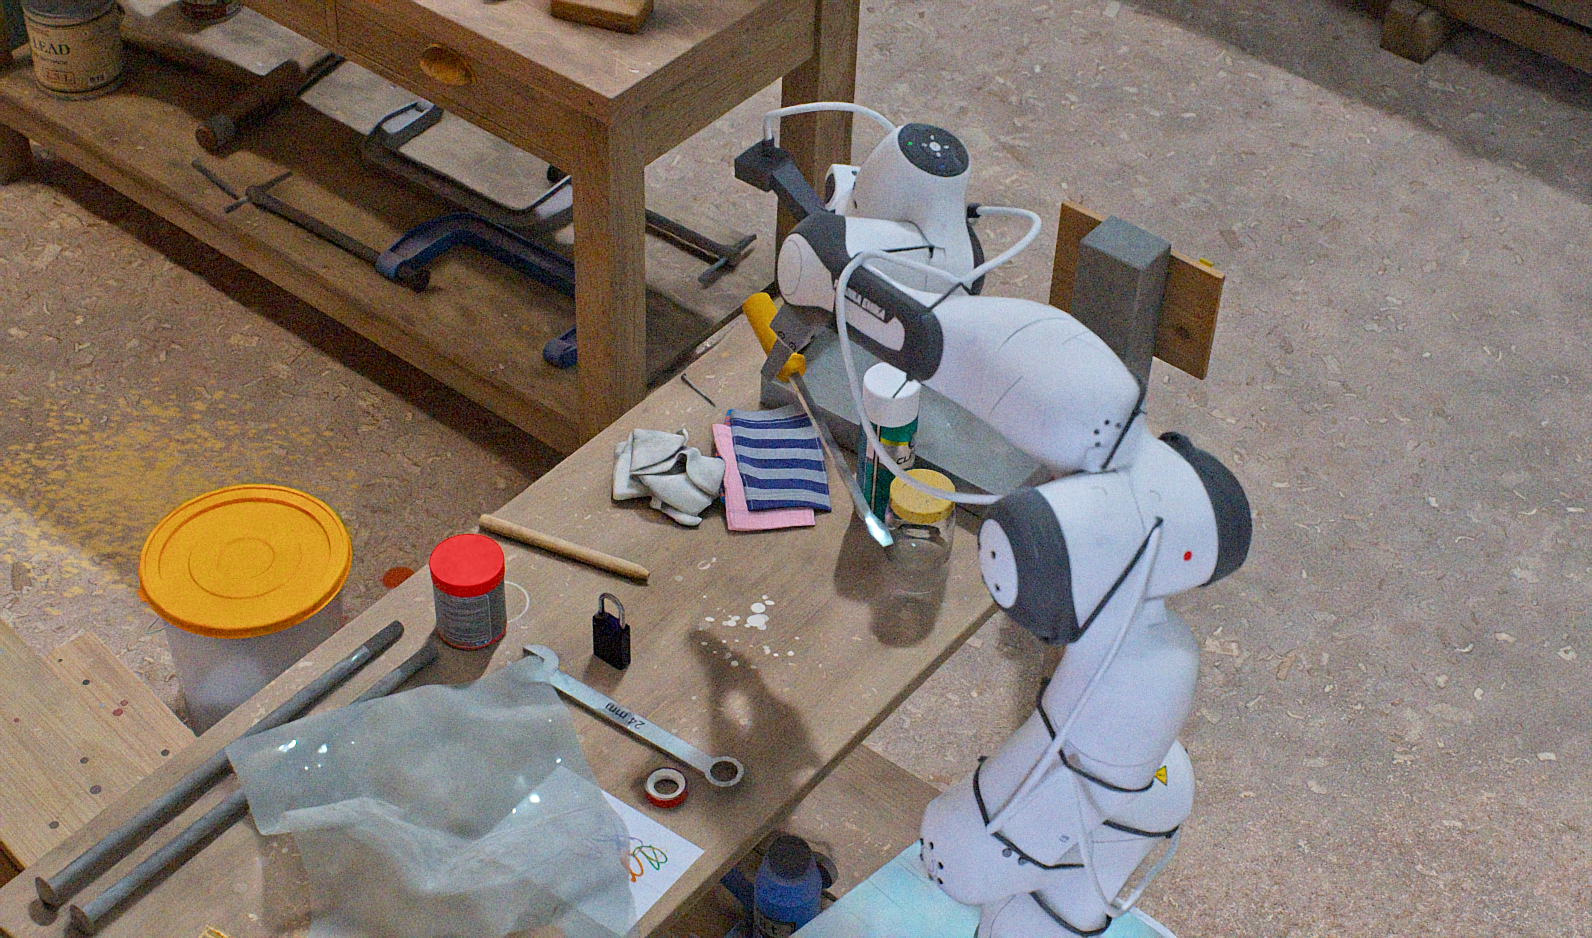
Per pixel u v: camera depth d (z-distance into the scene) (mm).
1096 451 1860
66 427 3767
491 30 3114
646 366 3609
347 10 3334
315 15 3387
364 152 3927
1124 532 1825
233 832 2295
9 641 2821
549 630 2519
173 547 3180
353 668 2450
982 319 1953
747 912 3022
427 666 2470
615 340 3346
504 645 2499
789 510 2662
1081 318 3325
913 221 2152
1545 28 4643
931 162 2134
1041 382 1871
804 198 2292
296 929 2215
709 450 2742
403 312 3671
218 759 2335
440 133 4029
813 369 2854
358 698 2409
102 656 3104
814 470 2710
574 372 3589
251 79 4057
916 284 2121
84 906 2218
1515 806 3362
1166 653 1848
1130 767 1913
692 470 2658
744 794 2370
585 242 3265
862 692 2480
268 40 4212
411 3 3163
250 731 2365
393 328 3695
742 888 3006
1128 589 1839
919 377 1983
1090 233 3264
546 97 3163
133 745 2997
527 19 3138
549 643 2505
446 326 3652
